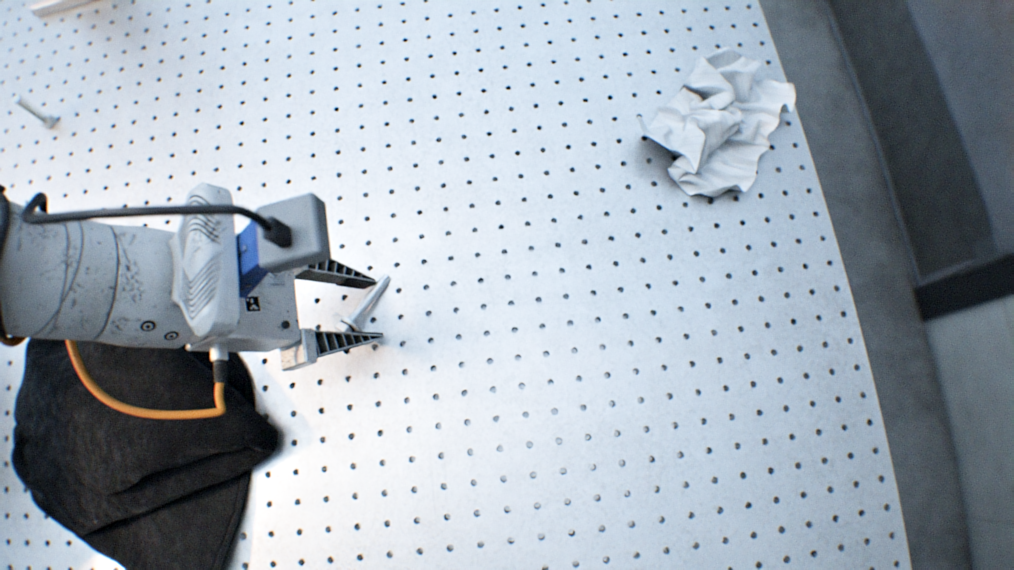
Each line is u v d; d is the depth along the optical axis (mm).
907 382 1202
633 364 479
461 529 446
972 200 1055
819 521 440
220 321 288
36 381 423
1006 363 999
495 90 554
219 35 581
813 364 475
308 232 286
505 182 527
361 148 541
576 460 459
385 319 493
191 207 236
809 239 506
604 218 515
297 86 560
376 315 495
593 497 451
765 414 465
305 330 401
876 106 1326
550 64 561
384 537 445
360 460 462
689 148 495
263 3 591
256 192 529
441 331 490
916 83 1171
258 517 450
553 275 501
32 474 409
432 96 556
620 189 523
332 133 544
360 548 443
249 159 539
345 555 442
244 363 485
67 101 565
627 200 519
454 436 466
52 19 600
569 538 443
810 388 470
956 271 1124
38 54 586
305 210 289
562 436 464
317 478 458
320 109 552
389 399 475
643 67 558
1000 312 1008
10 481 458
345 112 550
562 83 554
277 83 562
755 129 507
